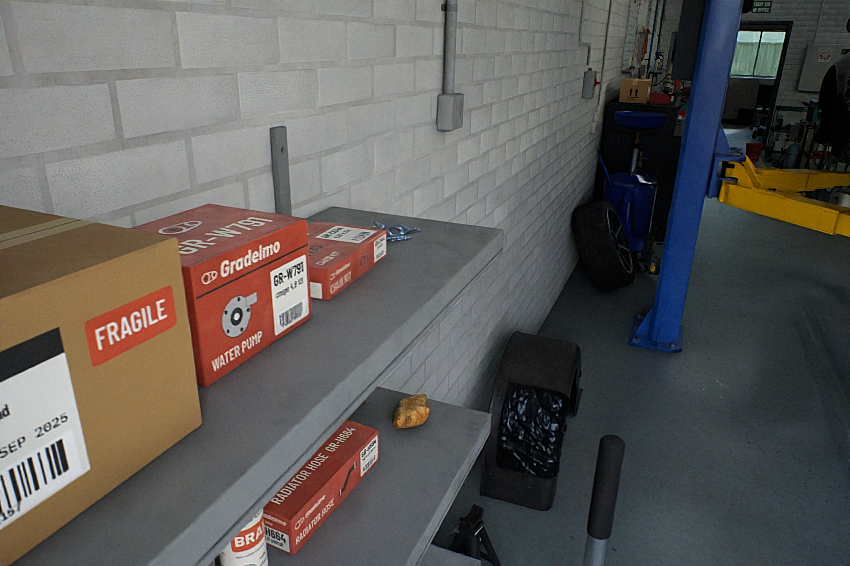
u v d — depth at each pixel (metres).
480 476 2.694
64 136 0.733
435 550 1.497
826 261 5.474
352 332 0.749
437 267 0.966
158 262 0.485
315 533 0.993
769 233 6.247
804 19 10.314
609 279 4.447
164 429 0.522
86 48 0.741
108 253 0.459
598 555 0.921
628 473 2.733
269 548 0.962
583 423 3.083
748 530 2.428
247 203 1.070
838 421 3.146
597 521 0.899
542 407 2.424
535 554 2.293
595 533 0.907
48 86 0.706
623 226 4.842
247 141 1.042
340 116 1.307
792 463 2.823
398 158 1.608
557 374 2.497
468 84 2.019
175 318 0.512
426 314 0.842
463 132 2.045
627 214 4.917
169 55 0.859
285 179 1.131
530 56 2.697
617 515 2.490
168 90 0.867
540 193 3.370
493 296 2.772
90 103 0.758
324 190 1.294
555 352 2.599
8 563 0.411
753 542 2.370
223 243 0.644
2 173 0.673
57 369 0.420
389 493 1.083
